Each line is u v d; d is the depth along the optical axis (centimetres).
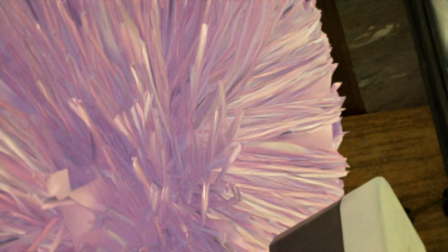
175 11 11.1
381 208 10.9
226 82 11.4
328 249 11.0
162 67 10.3
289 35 15.7
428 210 265.5
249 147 14.9
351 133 260.9
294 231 11.5
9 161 8.0
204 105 11.7
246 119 15.0
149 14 10.0
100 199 8.6
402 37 420.8
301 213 15.8
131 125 8.7
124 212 9.2
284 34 15.7
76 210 8.4
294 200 15.5
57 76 8.8
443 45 104.2
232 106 14.7
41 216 9.2
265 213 15.0
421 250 11.9
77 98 9.0
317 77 16.3
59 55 8.7
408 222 11.8
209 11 11.3
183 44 11.4
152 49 9.9
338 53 268.7
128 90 9.4
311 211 16.0
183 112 10.3
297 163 15.6
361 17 385.8
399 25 406.3
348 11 376.2
